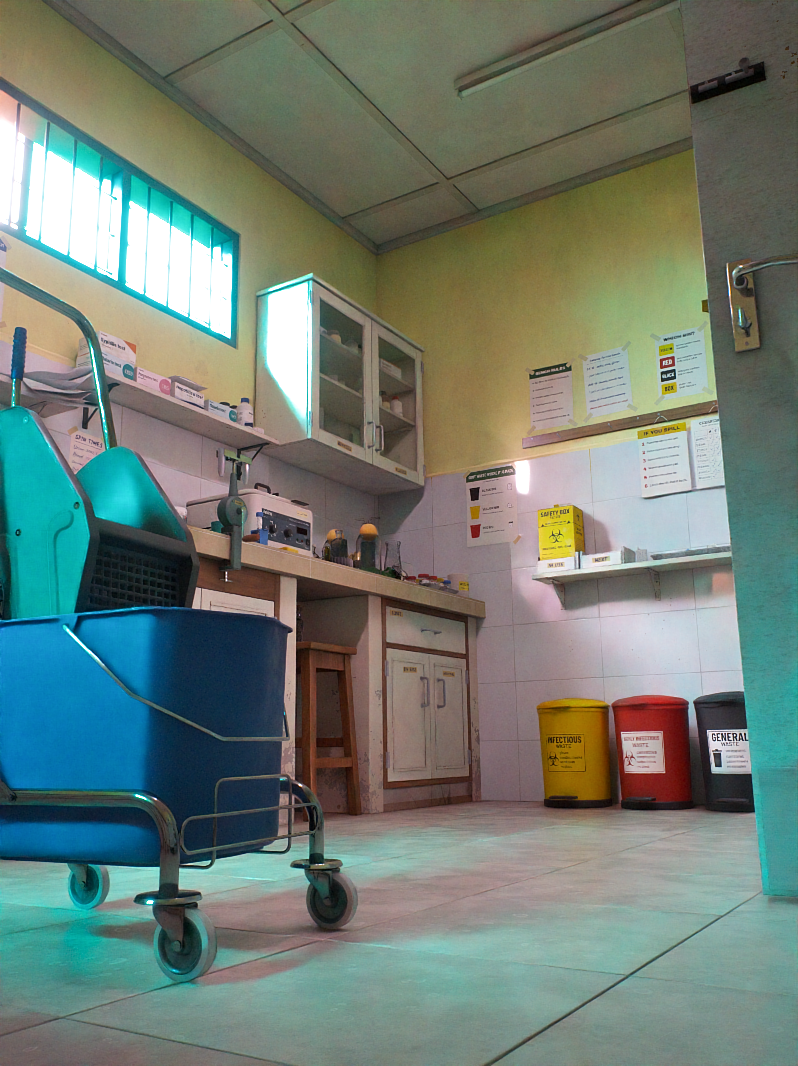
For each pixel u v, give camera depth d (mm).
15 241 3075
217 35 3527
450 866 1917
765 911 1361
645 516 3981
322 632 3684
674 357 4044
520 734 4109
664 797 3417
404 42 3575
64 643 1188
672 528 3910
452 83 3801
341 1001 914
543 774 3718
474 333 4621
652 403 4062
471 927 1273
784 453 1558
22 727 1197
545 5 3406
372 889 1625
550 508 4057
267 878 1779
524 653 4166
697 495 3878
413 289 4873
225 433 3670
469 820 3074
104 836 1112
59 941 1220
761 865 1462
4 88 3127
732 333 1638
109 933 1269
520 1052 755
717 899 1470
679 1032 801
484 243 4684
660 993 926
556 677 4066
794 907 1390
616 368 4179
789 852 1445
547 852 2138
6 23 3155
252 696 1214
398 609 3765
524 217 4585
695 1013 856
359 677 3553
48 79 3279
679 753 3462
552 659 4091
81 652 1173
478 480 4446
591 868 1855
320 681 3647
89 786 1134
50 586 1255
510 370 4474
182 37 3534
